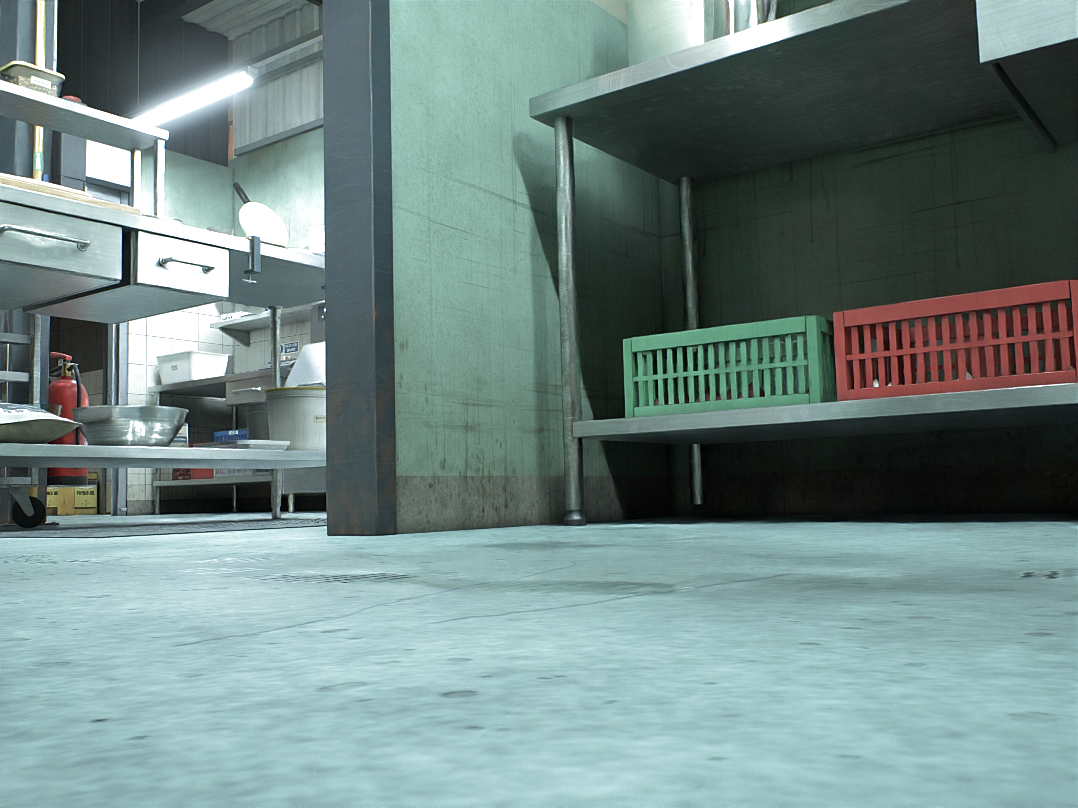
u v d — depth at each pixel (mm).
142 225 2766
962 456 2084
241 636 454
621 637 419
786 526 1622
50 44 3850
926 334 1977
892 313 1730
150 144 3438
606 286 2319
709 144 2204
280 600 617
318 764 230
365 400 1704
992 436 2052
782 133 2148
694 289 2404
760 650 376
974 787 199
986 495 2053
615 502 2283
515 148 2077
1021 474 2016
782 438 2215
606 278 2321
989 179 2082
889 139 2202
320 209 6880
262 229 3464
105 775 225
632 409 2019
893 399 1599
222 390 6726
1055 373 1568
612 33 2423
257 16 7365
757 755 227
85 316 3201
